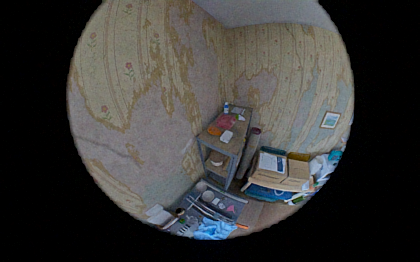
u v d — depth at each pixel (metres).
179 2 0.310
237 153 0.440
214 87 0.794
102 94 0.158
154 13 0.237
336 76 0.314
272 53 0.702
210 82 0.721
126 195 0.146
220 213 0.370
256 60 0.821
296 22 0.419
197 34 0.492
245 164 1.064
